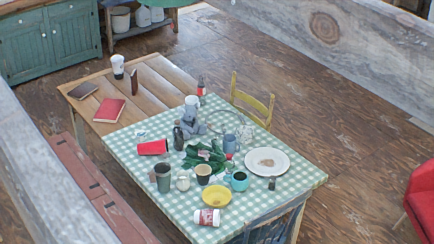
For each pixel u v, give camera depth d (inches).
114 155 111.20
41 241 18.75
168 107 125.96
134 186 143.91
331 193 142.57
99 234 14.74
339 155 157.04
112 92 131.42
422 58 28.70
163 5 93.78
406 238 127.51
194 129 115.73
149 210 136.08
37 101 180.23
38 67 189.81
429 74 28.69
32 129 19.07
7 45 176.45
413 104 30.57
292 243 120.52
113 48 210.52
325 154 157.41
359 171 150.64
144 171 105.64
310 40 36.39
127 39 223.05
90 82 135.60
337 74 199.91
